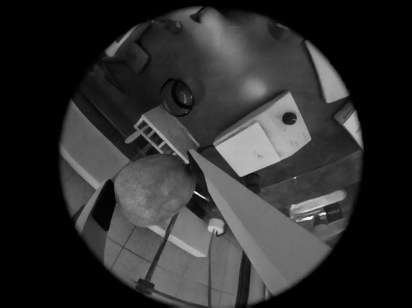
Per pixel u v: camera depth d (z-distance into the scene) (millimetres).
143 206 62
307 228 764
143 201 62
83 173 257
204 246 404
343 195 704
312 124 314
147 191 64
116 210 309
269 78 280
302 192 452
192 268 391
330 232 648
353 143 309
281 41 231
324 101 276
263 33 231
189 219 408
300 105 296
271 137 303
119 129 385
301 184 432
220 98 330
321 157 359
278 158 318
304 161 380
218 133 389
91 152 273
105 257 242
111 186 77
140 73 330
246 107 329
